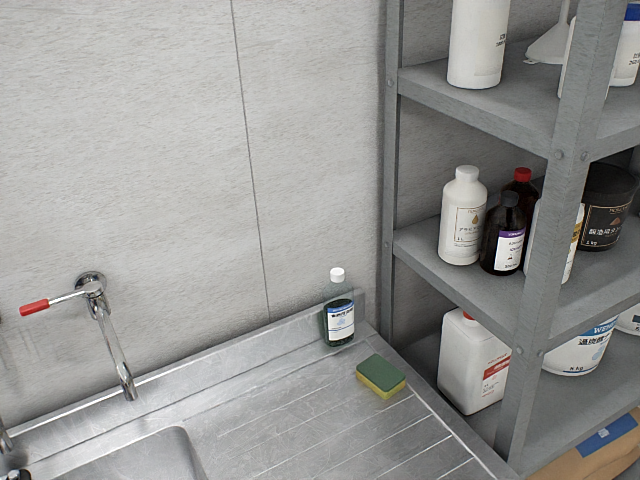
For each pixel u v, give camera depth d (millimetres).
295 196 1213
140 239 1077
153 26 914
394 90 1134
